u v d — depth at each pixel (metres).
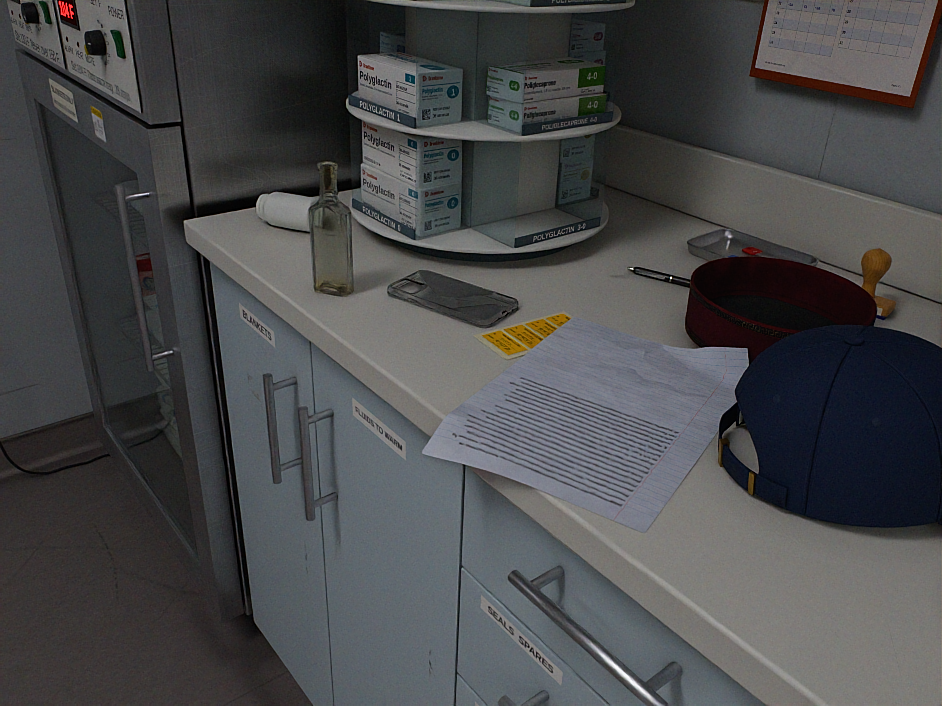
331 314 0.915
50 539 1.888
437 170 1.028
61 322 2.030
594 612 0.689
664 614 0.573
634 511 0.632
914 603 0.559
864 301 0.865
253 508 1.368
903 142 1.016
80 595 1.742
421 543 0.910
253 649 1.634
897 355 0.616
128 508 1.994
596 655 0.628
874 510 0.601
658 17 1.249
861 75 1.012
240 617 1.706
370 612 1.084
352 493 1.024
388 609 1.033
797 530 0.621
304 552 1.226
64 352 2.065
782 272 0.949
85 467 2.129
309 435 0.994
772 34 1.089
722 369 0.824
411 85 0.968
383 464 0.932
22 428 2.075
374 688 1.148
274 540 1.325
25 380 2.032
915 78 0.964
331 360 0.967
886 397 0.591
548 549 0.718
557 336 0.882
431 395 0.772
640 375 0.818
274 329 1.081
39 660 1.592
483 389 0.783
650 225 1.217
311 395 1.043
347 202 1.257
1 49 1.727
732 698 0.586
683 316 0.945
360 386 0.924
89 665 1.586
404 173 1.040
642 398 0.780
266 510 1.316
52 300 1.996
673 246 1.143
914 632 0.536
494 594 0.813
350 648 1.181
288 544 1.275
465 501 0.809
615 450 0.703
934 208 1.008
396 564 0.978
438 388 0.783
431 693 0.999
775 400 0.627
